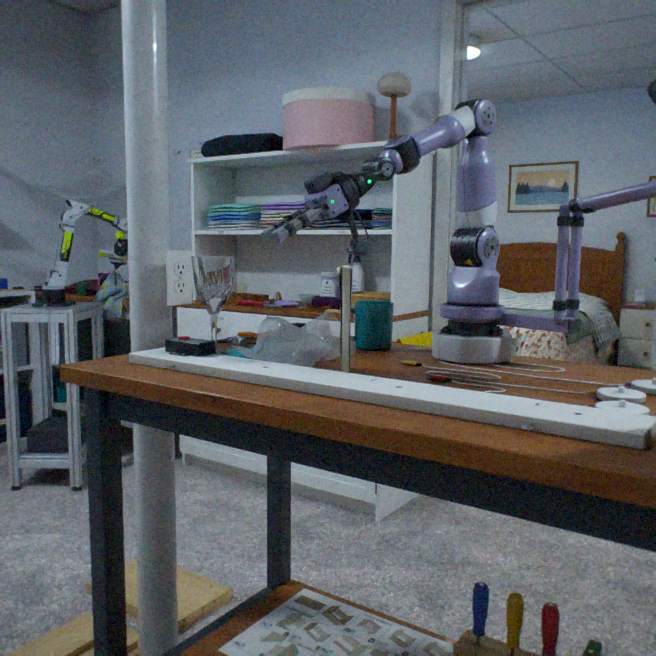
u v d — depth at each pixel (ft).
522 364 3.917
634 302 17.985
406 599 6.559
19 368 10.852
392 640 4.566
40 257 12.223
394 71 9.102
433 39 8.733
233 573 7.041
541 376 3.563
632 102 18.097
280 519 5.228
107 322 13.265
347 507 8.829
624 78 17.111
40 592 6.623
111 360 3.917
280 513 5.222
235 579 6.916
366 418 2.671
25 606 6.367
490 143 20.475
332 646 4.491
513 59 15.461
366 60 9.335
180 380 3.370
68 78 12.405
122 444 11.478
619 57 15.213
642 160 18.094
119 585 3.948
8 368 9.101
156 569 4.835
